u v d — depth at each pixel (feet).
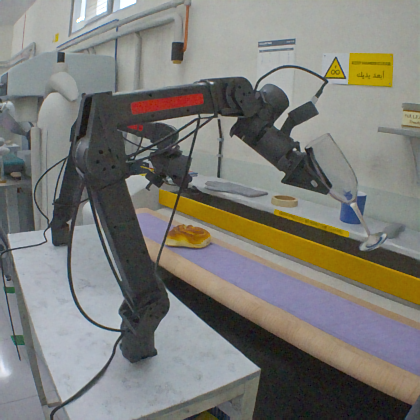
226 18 5.469
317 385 3.520
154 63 7.160
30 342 4.168
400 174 3.756
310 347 2.297
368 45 3.787
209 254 3.663
